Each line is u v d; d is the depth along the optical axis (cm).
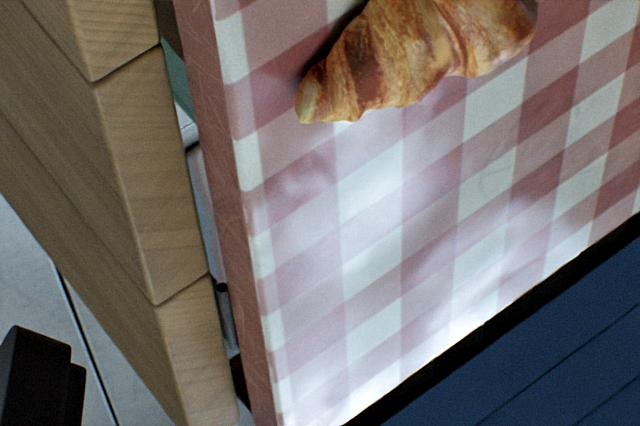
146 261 65.2
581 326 308.6
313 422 80.3
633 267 315.1
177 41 87.5
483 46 53.7
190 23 52.0
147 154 59.5
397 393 314.6
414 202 69.1
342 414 82.2
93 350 220.6
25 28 58.3
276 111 55.9
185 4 51.3
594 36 68.8
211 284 70.5
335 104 54.6
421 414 300.2
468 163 69.8
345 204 64.8
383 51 53.5
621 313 309.7
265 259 63.7
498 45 54.0
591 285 313.4
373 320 75.7
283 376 73.5
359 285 71.7
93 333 217.1
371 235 68.6
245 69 52.7
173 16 85.4
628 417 297.8
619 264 315.7
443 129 65.7
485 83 65.2
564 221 83.0
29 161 75.8
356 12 54.6
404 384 313.5
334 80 54.2
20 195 85.5
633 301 311.0
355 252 68.8
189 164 198.9
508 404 300.4
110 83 54.7
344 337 74.9
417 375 314.6
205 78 54.2
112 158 58.4
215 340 74.8
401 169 65.9
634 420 297.4
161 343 72.4
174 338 71.9
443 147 67.0
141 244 64.0
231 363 86.8
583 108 73.7
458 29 53.1
